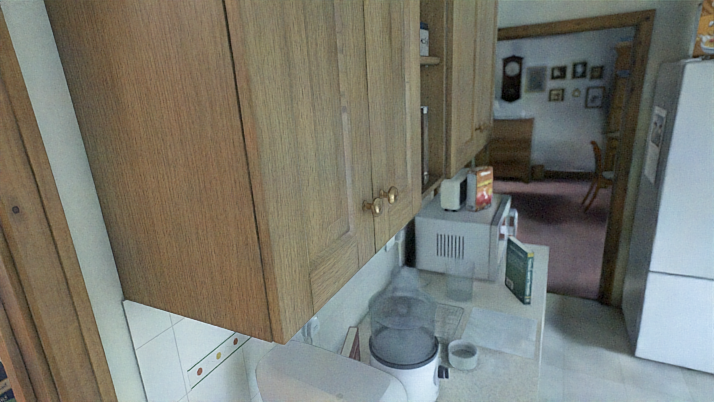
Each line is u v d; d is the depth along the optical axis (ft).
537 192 19.474
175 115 1.534
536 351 4.157
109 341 2.062
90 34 1.619
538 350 4.171
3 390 7.272
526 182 21.025
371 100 2.206
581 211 16.553
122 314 2.112
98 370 1.961
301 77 1.620
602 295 9.947
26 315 1.730
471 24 4.362
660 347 7.784
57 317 1.789
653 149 7.791
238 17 1.279
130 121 1.665
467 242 5.512
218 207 1.574
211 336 2.659
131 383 2.194
